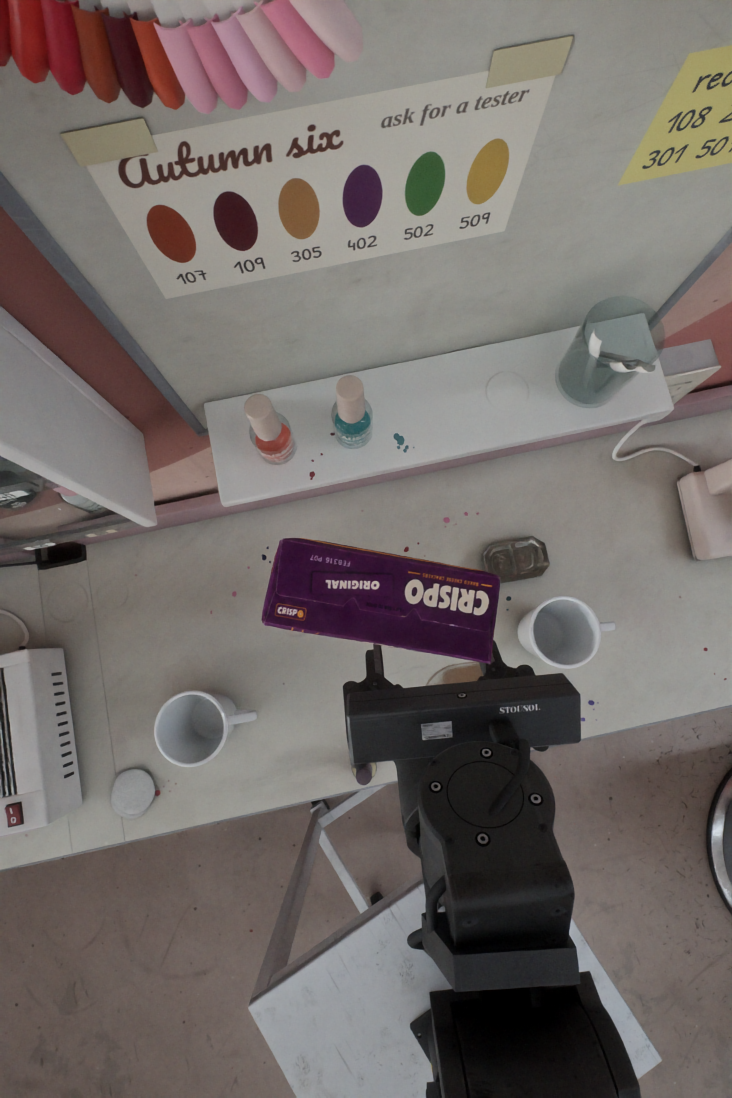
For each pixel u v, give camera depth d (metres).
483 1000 0.265
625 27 0.236
